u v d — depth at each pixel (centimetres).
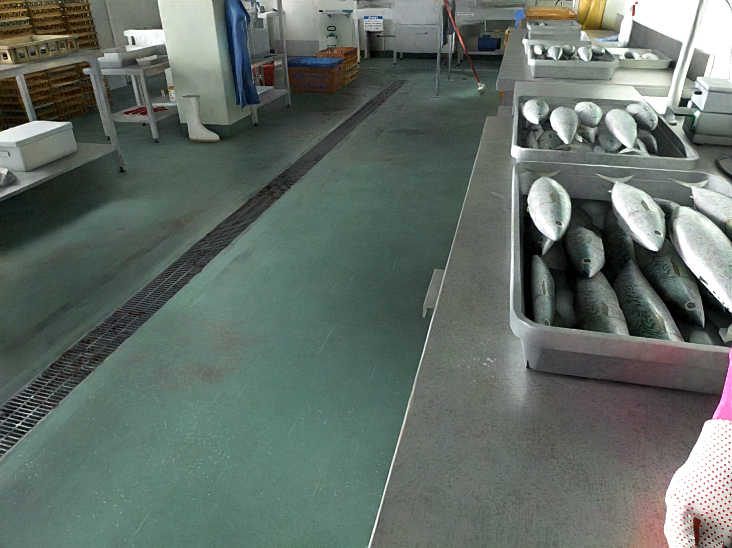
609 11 438.6
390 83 678.3
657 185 94.3
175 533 133.3
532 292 68.0
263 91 524.3
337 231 289.3
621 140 109.8
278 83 694.1
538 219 72.8
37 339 207.1
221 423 166.5
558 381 56.6
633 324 59.8
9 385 183.4
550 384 56.2
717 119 126.9
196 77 440.5
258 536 132.3
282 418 168.0
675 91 171.3
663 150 118.4
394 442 158.6
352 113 534.0
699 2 157.8
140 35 473.5
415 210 312.8
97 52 344.0
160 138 466.7
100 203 333.2
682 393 54.5
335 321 214.6
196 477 148.5
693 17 160.3
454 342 63.0
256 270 252.9
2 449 158.1
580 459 47.4
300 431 163.1
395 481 45.8
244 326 212.6
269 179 365.4
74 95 542.2
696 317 61.1
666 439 49.2
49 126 352.0
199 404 174.1
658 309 60.5
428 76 719.2
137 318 219.2
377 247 271.6
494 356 60.5
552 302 64.7
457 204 319.7
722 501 37.8
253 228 294.9
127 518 137.1
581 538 40.7
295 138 456.1
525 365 59.0
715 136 128.9
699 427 50.3
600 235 84.1
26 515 137.9
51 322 217.4
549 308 63.5
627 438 49.4
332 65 606.6
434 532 41.5
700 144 131.5
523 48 304.0
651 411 52.4
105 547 129.9
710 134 129.0
